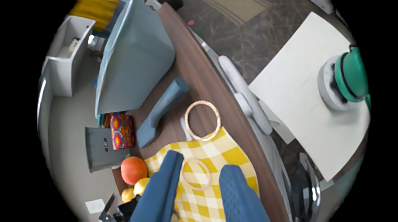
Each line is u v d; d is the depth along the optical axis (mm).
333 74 140
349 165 363
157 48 168
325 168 162
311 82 206
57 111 286
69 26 258
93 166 214
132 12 127
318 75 187
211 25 1361
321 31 164
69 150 293
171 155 56
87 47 575
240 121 138
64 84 304
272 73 269
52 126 230
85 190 265
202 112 172
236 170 59
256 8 973
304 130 215
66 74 280
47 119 191
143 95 257
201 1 1515
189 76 192
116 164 307
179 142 197
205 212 155
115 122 276
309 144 203
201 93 175
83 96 480
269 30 918
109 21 545
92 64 603
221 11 1265
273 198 102
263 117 386
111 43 320
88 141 236
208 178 153
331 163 153
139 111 306
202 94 174
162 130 231
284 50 245
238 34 1130
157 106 171
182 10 1806
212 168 156
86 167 340
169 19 256
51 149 180
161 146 232
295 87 233
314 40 186
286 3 742
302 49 213
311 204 211
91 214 201
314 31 180
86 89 513
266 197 107
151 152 259
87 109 482
